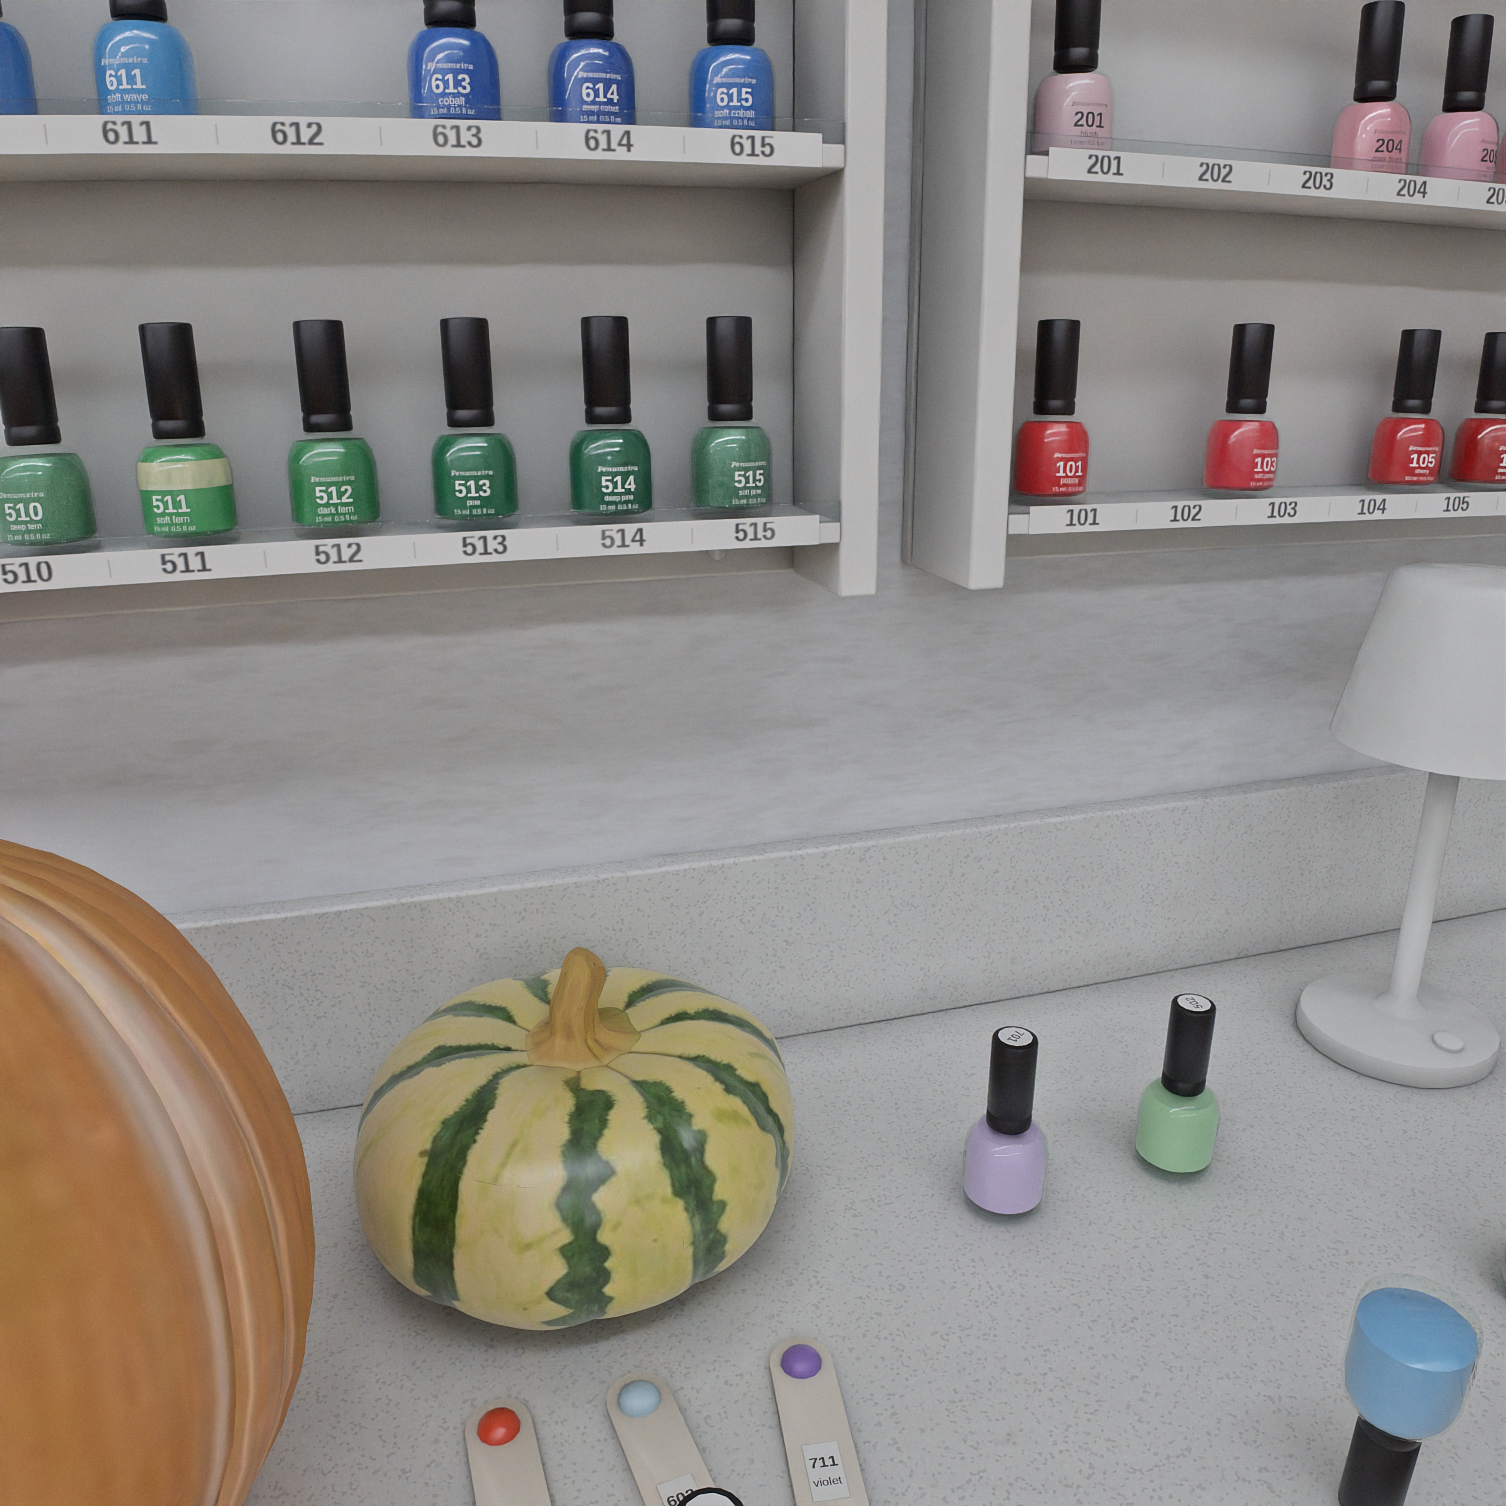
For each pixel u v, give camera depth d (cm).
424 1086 40.4
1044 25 47.6
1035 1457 35.5
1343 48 51.5
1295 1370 38.3
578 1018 42.6
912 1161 49.3
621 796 54.0
